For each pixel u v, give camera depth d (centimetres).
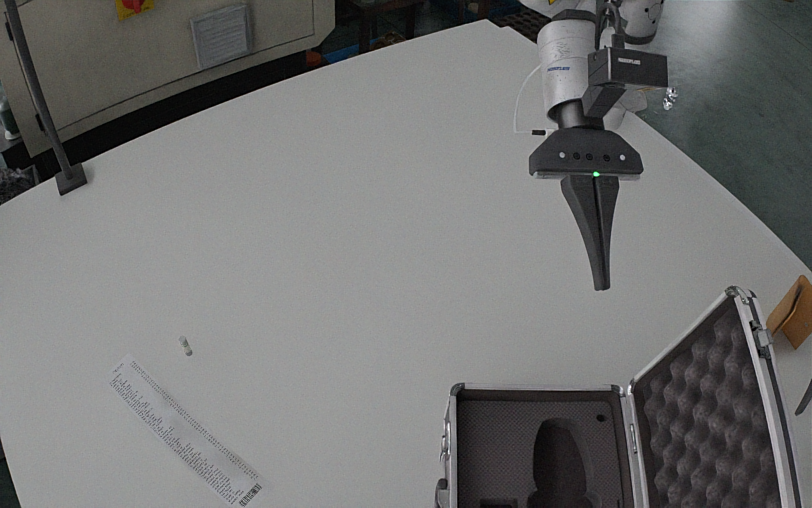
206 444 68.7
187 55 134.4
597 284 58.2
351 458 69.0
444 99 115.7
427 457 69.5
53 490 61.8
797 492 36.9
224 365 76.1
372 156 103.6
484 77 121.8
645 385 65.3
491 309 83.9
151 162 101.0
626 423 63.8
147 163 100.8
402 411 73.3
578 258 90.7
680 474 53.6
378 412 73.1
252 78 154.7
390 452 69.7
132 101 133.7
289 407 72.9
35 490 61.3
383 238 91.5
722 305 52.3
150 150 103.1
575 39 60.0
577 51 59.7
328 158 102.8
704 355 55.2
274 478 66.7
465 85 119.4
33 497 60.6
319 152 103.8
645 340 81.3
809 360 79.0
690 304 85.8
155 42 126.3
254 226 92.0
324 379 75.7
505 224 94.6
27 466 63.3
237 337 79.0
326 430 71.2
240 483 65.9
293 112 111.1
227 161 101.5
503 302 84.8
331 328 80.8
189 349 75.8
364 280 86.2
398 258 89.1
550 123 112.7
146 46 125.5
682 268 90.4
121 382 73.1
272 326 80.5
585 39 60.3
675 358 60.5
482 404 67.6
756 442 43.8
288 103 112.9
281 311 82.1
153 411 70.9
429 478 67.8
